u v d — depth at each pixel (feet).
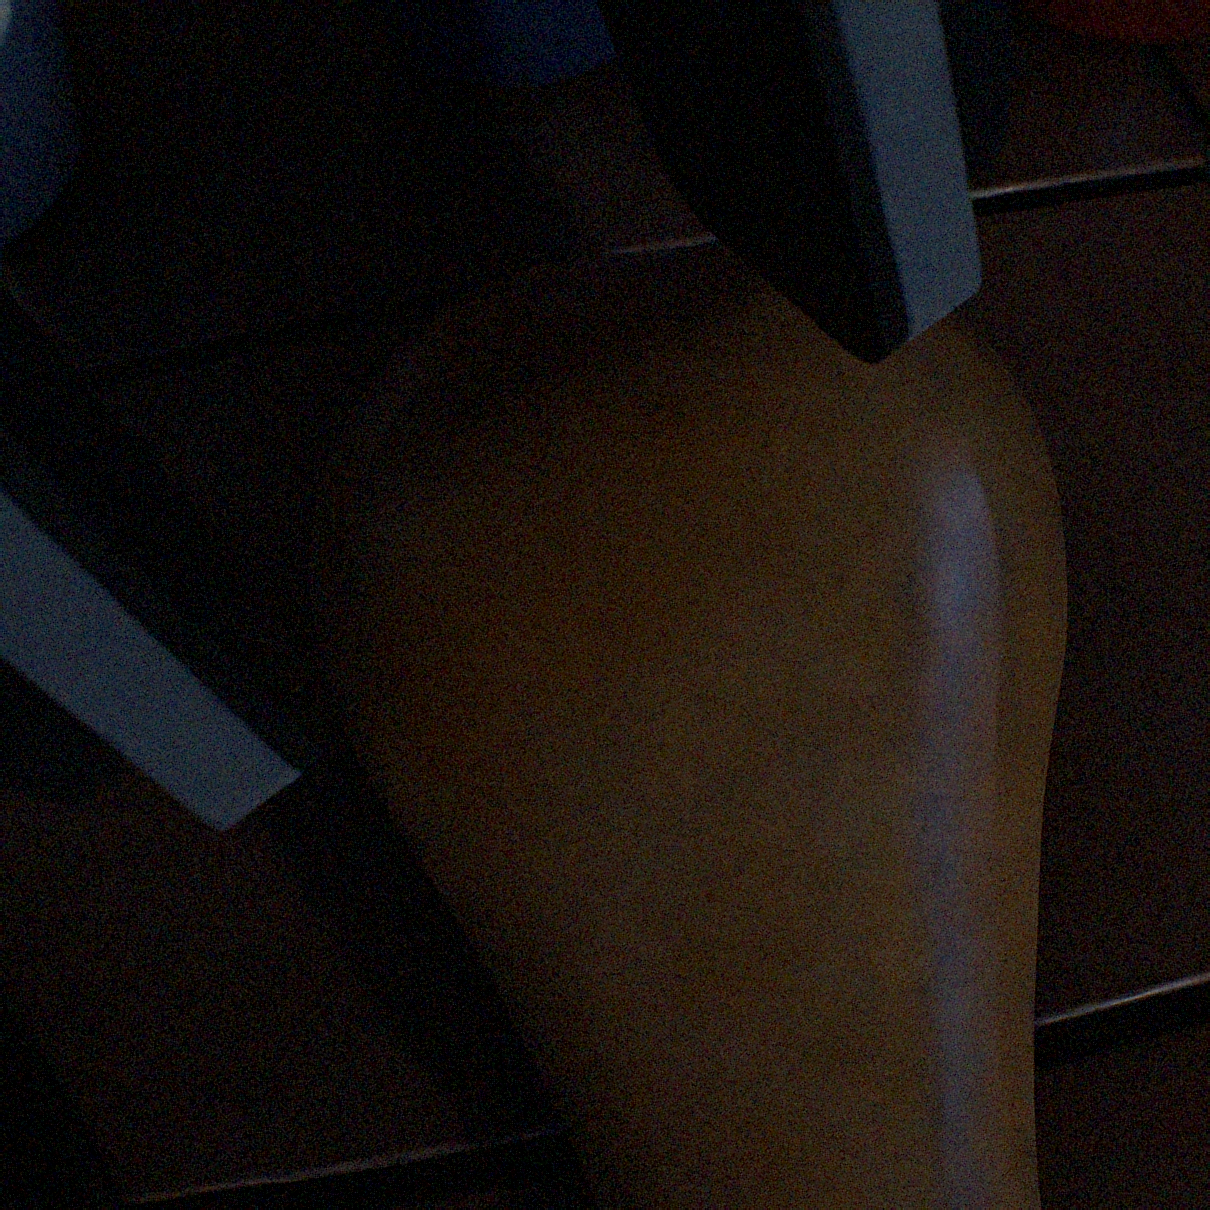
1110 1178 0.449
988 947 0.362
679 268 0.375
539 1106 0.480
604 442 0.348
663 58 0.246
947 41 0.223
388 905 0.520
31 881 0.535
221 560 0.273
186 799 0.227
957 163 0.223
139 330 0.670
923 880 0.351
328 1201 0.473
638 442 0.346
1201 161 0.675
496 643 0.351
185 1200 0.475
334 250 0.684
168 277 0.686
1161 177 0.674
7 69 0.616
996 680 0.363
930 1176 0.344
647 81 0.262
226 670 0.214
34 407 0.194
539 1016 0.375
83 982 0.513
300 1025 0.500
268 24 0.780
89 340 0.670
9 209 0.675
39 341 0.233
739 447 0.342
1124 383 0.608
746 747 0.340
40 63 0.640
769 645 0.339
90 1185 0.455
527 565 0.348
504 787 0.359
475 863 0.375
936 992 0.350
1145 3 0.670
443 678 0.361
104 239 0.704
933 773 0.351
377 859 0.530
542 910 0.361
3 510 0.175
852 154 0.210
